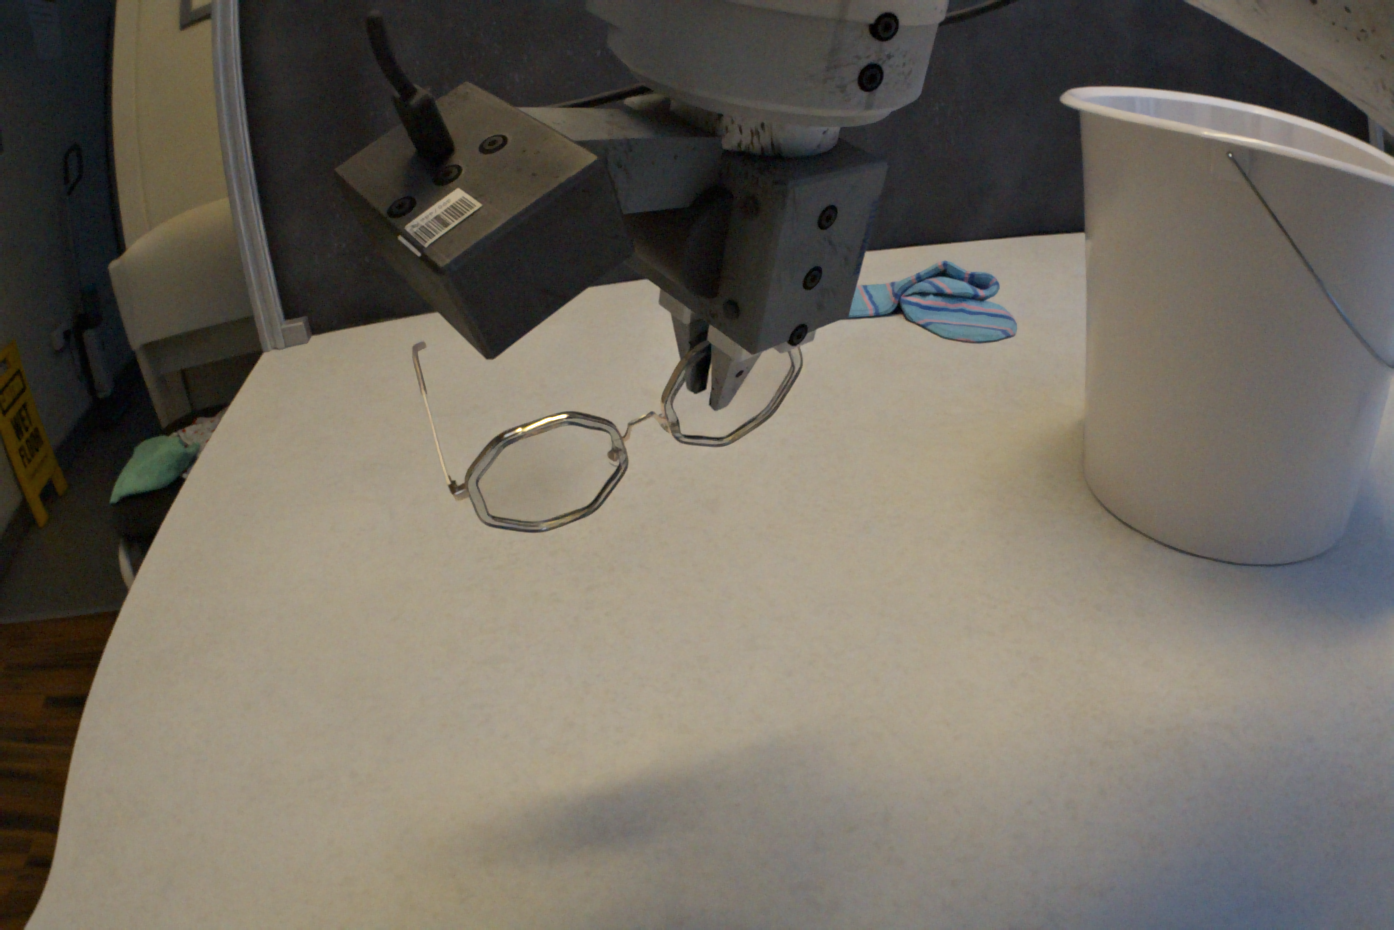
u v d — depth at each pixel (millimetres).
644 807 379
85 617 1772
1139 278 465
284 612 519
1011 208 1166
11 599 1820
